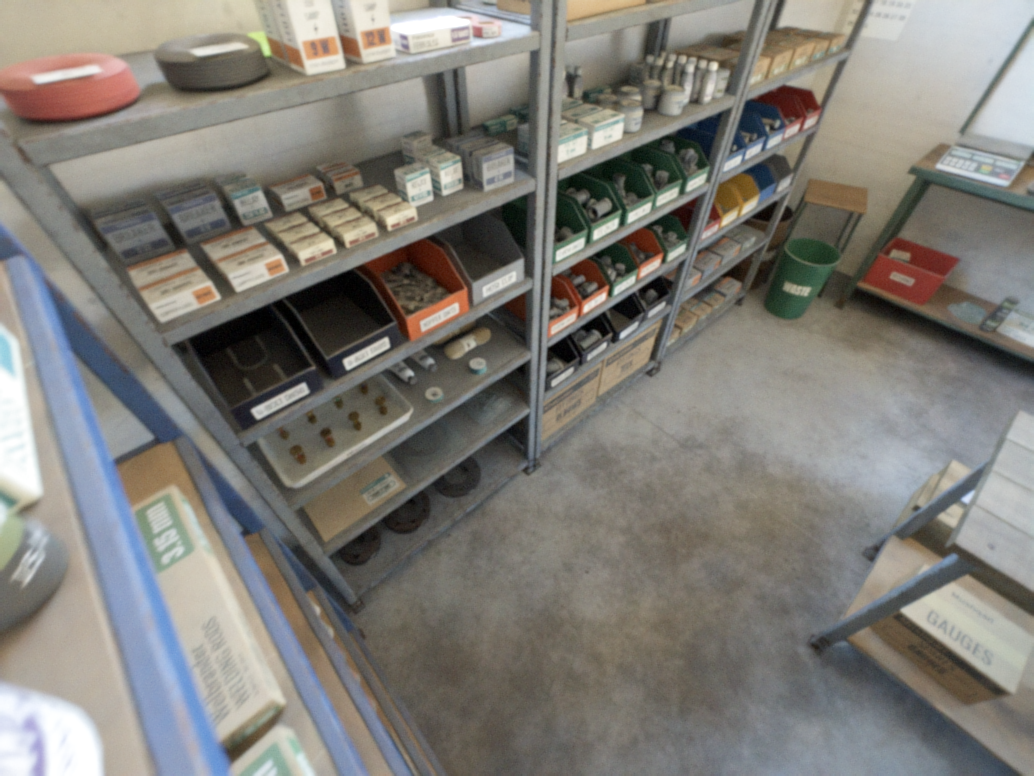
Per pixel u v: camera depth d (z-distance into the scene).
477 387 1.511
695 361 2.723
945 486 1.819
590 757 1.499
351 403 1.459
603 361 2.198
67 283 0.988
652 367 2.594
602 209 1.498
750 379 2.623
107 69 0.611
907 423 2.406
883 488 2.151
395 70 0.804
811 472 2.211
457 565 1.920
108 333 1.089
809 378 2.625
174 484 0.734
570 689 1.625
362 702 0.831
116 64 0.627
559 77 1.050
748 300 3.112
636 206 1.582
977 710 1.412
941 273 2.816
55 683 0.251
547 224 1.301
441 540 1.993
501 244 1.385
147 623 0.271
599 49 1.617
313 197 1.086
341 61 0.764
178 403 1.295
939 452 2.284
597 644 1.720
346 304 1.312
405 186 1.041
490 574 1.895
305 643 0.896
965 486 1.508
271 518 1.792
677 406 2.492
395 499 1.570
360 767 0.503
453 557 1.943
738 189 2.337
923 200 2.796
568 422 2.271
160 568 0.601
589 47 1.582
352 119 1.194
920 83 2.558
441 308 1.217
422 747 1.407
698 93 1.556
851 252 3.218
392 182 1.166
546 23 0.952
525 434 1.999
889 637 1.521
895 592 1.329
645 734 1.538
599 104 1.392
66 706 0.244
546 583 1.869
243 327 1.191
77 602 0.279
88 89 0.595
